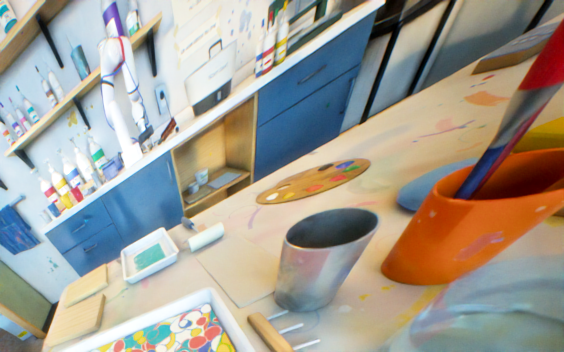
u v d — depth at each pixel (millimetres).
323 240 246
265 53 927
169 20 1076
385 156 393
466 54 1202
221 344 263
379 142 430
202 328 295
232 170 1502
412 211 291
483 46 1142
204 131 1446
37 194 1618
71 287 714
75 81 1195
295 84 1020
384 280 249
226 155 1557
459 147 323
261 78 972
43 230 1397
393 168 362
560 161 158
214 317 298
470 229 173
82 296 632
